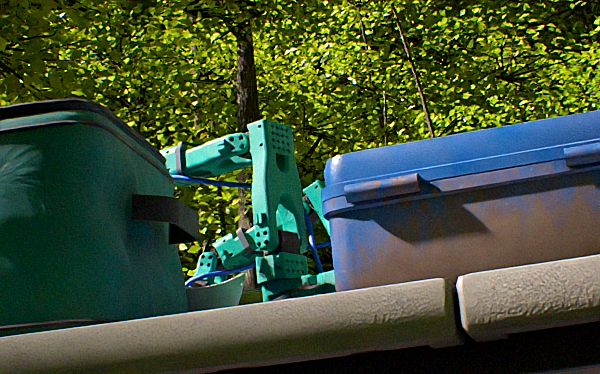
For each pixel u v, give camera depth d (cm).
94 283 122.3
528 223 111.4
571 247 109.9
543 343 109.2
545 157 111.6
